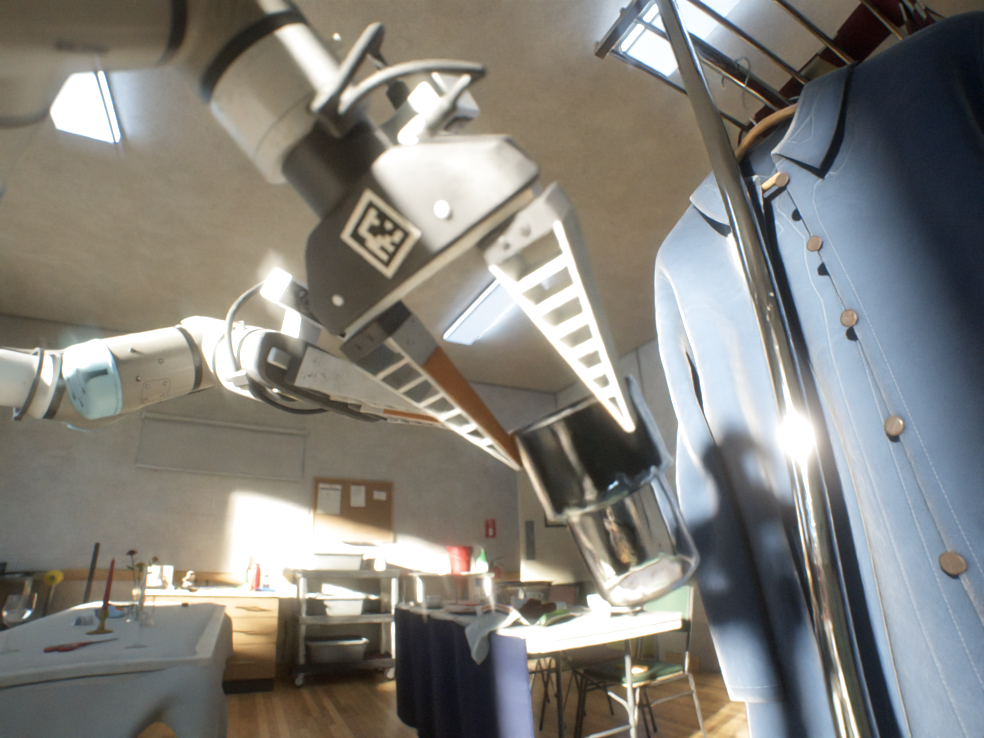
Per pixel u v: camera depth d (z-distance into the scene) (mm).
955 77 390
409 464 5163
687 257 695
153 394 389
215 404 4466
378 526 4783
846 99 479
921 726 390
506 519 5443
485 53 2007
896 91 425
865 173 463
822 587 348
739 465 542
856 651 329
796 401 401
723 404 574
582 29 1903
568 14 1840
